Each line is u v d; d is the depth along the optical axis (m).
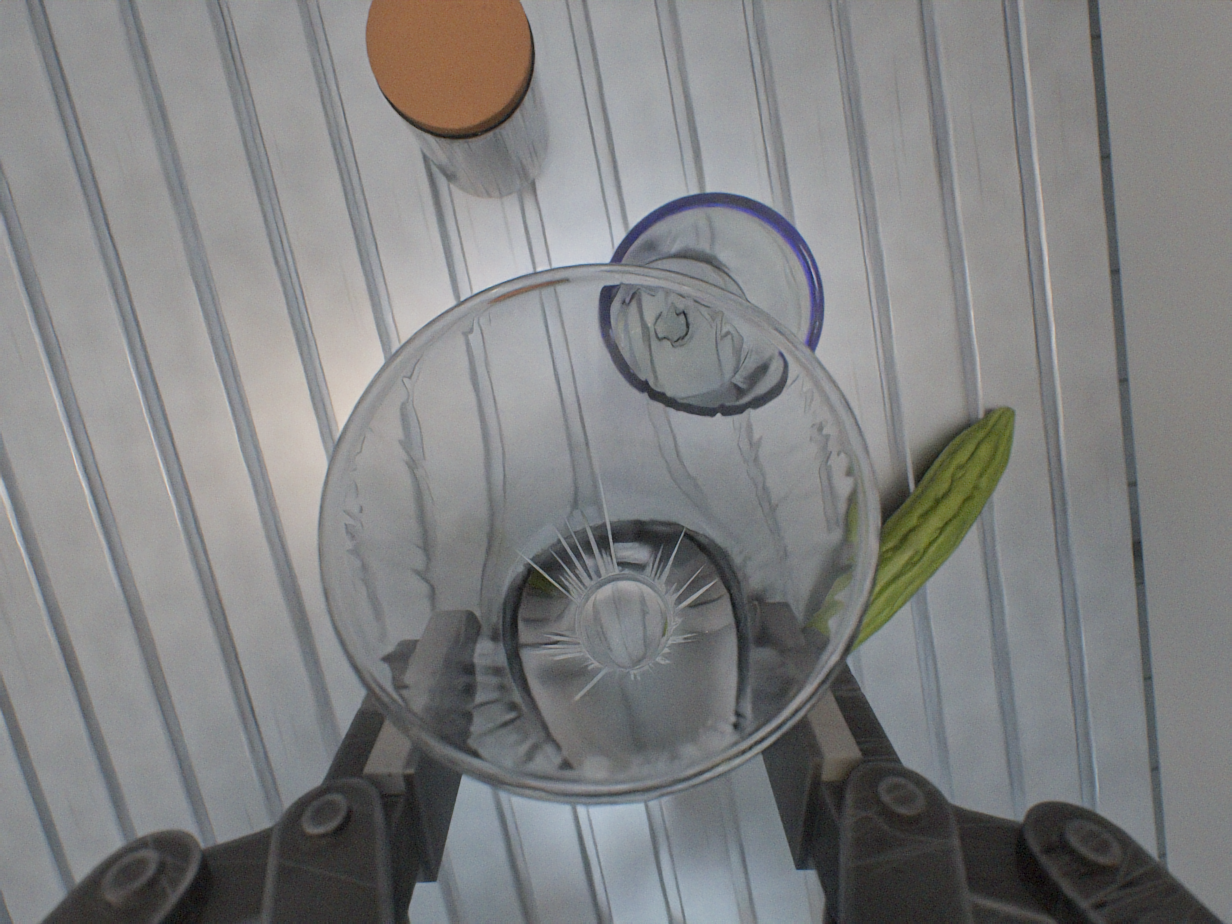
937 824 0.069
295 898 0.063
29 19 0.308
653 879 0.380
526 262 0.329
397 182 0.322
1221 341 0.291
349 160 0.331
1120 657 0.369
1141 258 0.324
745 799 0.375
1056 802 0.071
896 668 0.366
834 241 0.332
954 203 0.333
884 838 0.068
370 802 0.073
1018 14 0.321
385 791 0.080
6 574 0.344
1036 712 0.373
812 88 0.321
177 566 0.346
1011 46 0.330
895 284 0.336
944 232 0.345
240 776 0.364
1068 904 0.062
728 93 0.321
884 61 0.321
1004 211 0.332
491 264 0.329
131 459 0.337
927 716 0.384
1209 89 0.275
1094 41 1.045
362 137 0.318
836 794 0.079
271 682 0.356
